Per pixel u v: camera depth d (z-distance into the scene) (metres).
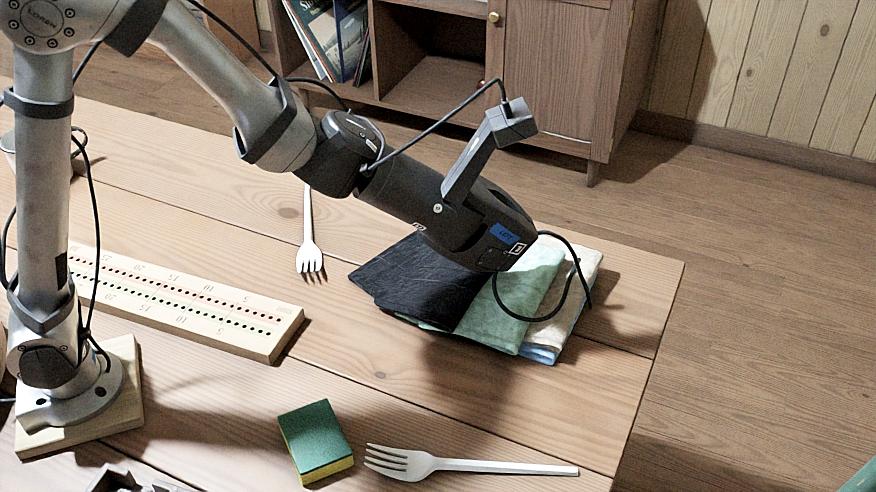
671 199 2.339
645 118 2.593
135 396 0.822
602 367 0.870
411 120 2.706
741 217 2.268
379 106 2.509
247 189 1.140
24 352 0.711
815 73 2.257
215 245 1.042
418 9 2.572
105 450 0.789
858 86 2.224
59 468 0.772
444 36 2.711
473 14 2.147
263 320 0.905
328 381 0.859
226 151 1.220
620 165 2.481
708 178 2.422
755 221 2.253
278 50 2.549
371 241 1.045
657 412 1.728
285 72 2.621
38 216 0.661
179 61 0.628
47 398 0.790
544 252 0.947
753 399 1.751
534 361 0.879
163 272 0.971
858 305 1.980
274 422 0.816
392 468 0.771
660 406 1.741
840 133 2.335
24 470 0.770
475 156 0.741
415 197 0.770
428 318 0.882
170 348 0.898
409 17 2.526
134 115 1.311
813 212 2.284
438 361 0.880
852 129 2.310
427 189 0.774
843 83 2.238
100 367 0.825
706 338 1.899
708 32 2.325
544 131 2.270
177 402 0.837
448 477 0.763
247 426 0.812
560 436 0.799
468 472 0.767
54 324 0.716
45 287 0.709
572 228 2.236
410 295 0.922
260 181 1.155
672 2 2.317
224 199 1.122
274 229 1.067
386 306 0.925
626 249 1.027
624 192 2.368
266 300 0.931
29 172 0.635
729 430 1.687
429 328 0.903
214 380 0.861
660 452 1.646
